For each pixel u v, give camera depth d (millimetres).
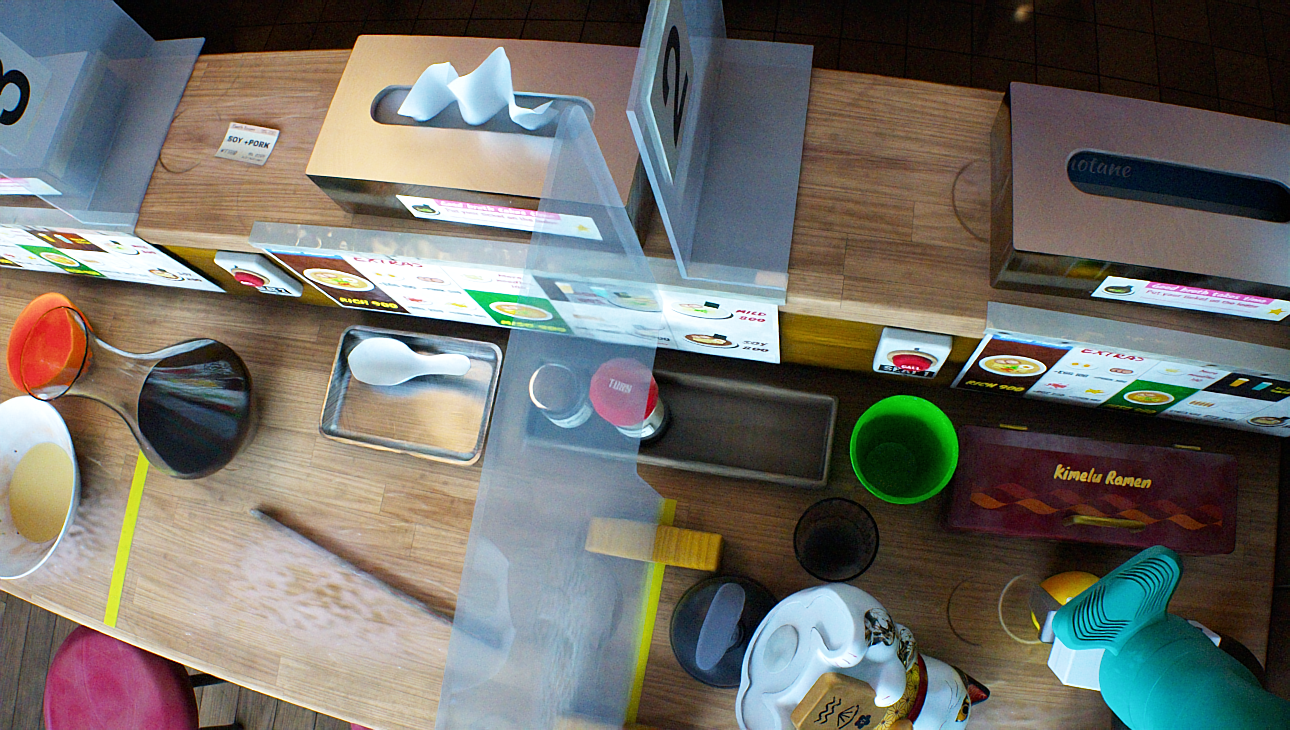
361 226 677
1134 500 651
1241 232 492
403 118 622
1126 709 454
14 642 1864
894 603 728
